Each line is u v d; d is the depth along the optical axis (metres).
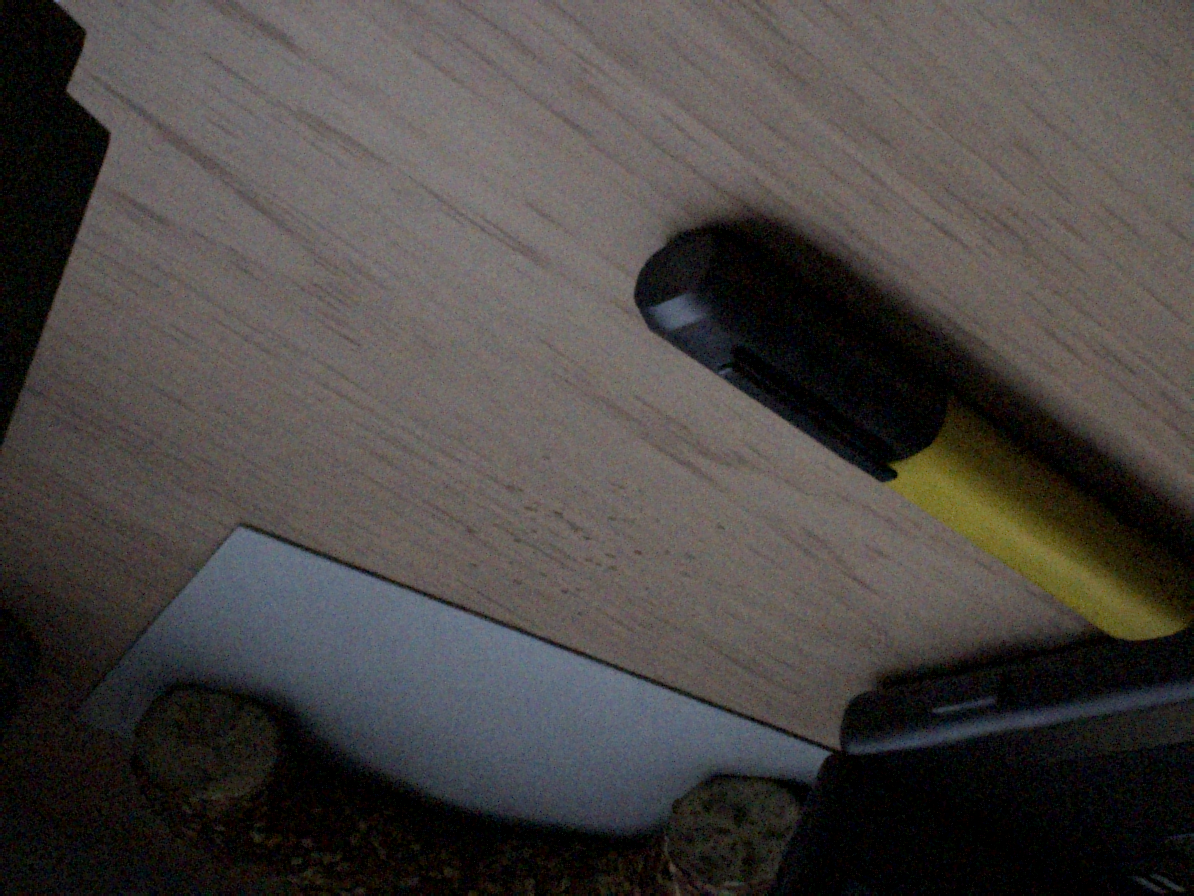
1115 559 0.357
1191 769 0.405
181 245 0.357
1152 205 0.293
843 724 0.440
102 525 0.462
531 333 0.356
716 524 0.400
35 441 0.434
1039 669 0.407
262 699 0.529
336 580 0.458
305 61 0.306
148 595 0.490
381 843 0.559
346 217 0.339
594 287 0.340
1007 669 0.413
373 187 0.330
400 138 0.317
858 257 0.318
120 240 0.360
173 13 0.304
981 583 0.398
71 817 0.656
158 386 0.402
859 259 0.318
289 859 0.547
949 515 0.351
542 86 0.300
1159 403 0.334
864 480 0.374
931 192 0.301
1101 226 0.299
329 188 0.333
